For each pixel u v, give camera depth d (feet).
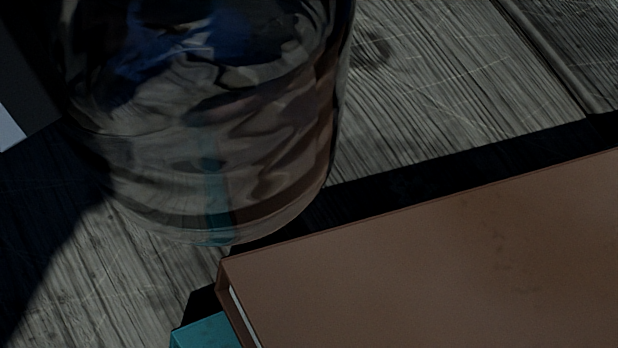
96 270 0.936
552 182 0.890
